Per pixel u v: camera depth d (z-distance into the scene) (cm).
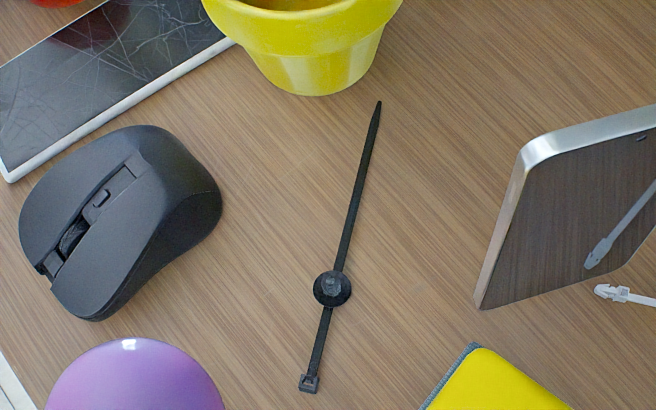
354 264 40.4
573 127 24.3
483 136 42.7
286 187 42.1
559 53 44.4
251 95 44.3
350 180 42.1
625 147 25.1
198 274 40.6
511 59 44.4
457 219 41.0
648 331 38.3
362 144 42.8
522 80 43.8
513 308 39.1
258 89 44.4
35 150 42.8
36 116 43.6
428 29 45.3
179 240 39.7
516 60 44.3
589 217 30.4
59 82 44.3
